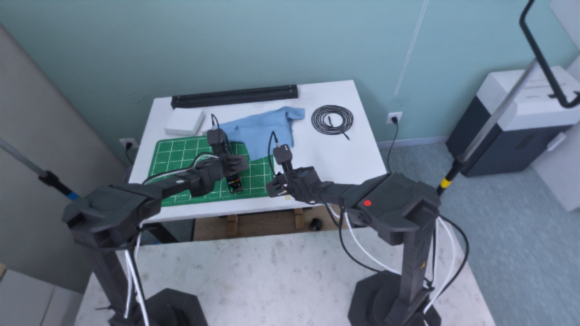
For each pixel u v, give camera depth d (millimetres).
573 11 527
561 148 1602
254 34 1221
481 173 1705
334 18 1196
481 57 1422
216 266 764
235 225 1384
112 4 1076
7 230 1038
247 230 1416
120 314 496
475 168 1651
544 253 1479
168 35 1191
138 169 1011
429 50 1363
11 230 1053
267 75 1395
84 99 1412
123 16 1114
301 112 1146
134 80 1350
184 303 703
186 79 1372
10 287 638
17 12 1069
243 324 677
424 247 410
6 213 1041
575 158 1531
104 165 1633
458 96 1625
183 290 730
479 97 1530
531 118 1330
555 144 1464
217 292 724
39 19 1095
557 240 1516
